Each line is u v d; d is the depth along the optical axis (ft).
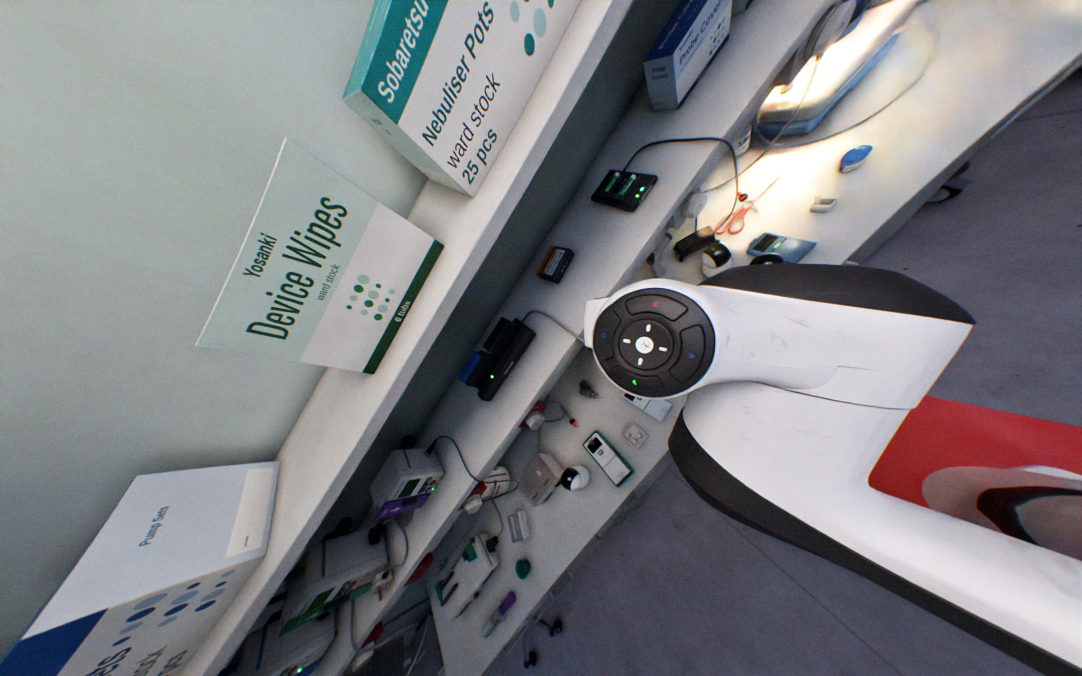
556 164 2.106
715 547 4.287
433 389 2.623
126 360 1.389
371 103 0.888
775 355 0.447
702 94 1.808
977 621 0.421
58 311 1.232
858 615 3.473
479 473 2.142
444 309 1.142
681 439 0.669
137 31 1.031
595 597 5.135
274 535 1.550
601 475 2.863
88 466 1.547
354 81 1.003
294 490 1.577
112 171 1.120
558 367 1.972
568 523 2.947
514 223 2.164
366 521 2.996
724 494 0.567
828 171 2.410
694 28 1.633
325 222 0.942
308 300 1.025
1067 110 3.764
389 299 1.200
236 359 1.599
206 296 1.398
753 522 0.544
